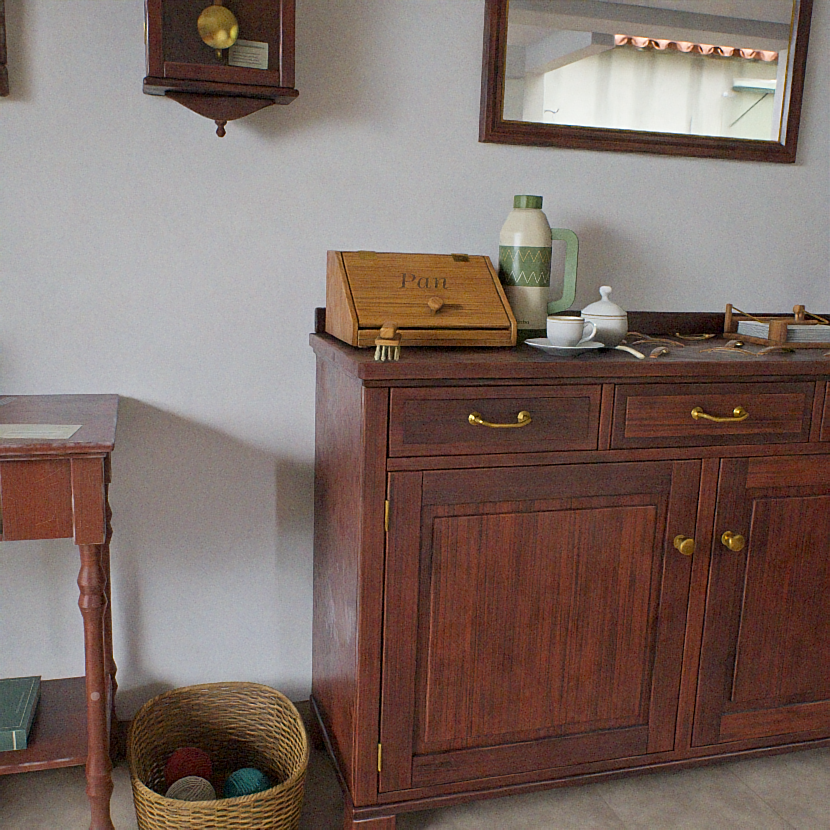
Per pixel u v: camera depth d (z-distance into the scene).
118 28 1.599
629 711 1.680
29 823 1.630
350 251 1.667
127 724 1.845
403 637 1.514
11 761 1.452
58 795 1.714
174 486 1.786
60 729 1.549
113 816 1.658
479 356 1.507
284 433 1.828
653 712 1.694
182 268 1.709
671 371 1.537
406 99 1.767
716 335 2.026
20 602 1.745
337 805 1.713
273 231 1.744
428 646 1.537
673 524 1.624
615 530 1.594
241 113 1.614
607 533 1.591
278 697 1.785
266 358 1.788
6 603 1.738
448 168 1.818
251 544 1.854
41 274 1.641
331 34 1.703
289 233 1.753
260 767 1.819
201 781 1.631
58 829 1.617
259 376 1.791
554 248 1.917
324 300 1.799
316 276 1.785
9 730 1.476
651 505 1.607
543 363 1.466
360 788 1.548
